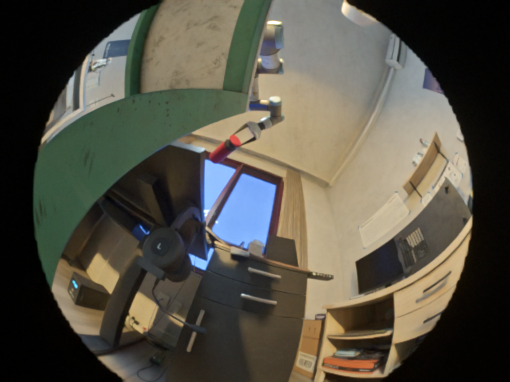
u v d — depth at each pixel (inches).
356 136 59.52
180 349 7.26
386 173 35.10
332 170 81.68
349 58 28.17
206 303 13.03
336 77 41.01
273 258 23.64
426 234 6.39
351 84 40.18
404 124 22.30
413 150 20.04
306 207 67.18
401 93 17.48
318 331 19.46
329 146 71.79
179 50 4.06
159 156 11.13
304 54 36.84
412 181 19.54
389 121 31.38
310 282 39.10
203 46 4.07
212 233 20.70
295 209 58.75
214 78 5.93
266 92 59.27
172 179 13.04
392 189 31.01
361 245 40.09
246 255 18.29
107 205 24.43
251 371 6.90
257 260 19.12
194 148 10.30
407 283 6.52
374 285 22.28
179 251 8.47
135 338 8.15
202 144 85.14
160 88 6.38
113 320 5.34
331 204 73.78
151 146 2.06
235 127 78.83
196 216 12.82
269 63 11.17
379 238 32.19
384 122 35.02
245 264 18.38
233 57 4.09
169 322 19.32
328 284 39.42
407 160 23.62
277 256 24.33
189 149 10.01
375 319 16.32
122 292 9.29
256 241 29.76
